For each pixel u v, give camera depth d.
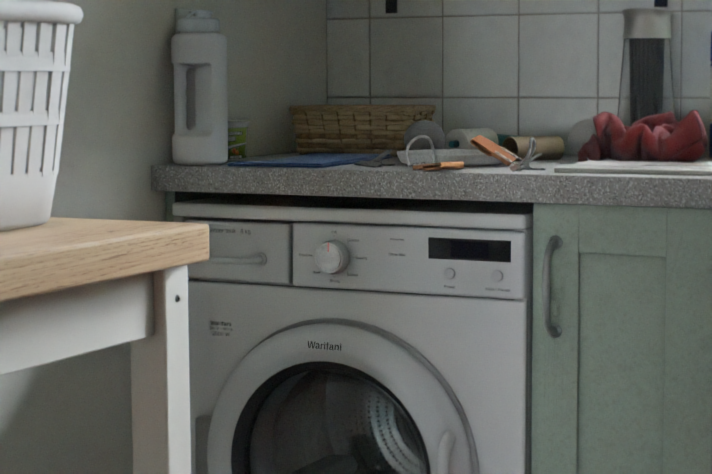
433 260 2.297
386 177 2.298
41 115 1.505
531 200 2.202
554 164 2.455
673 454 2.187
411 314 2.325
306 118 2.755
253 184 2.398
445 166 2.252
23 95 1.474
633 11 2.622
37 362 1.382
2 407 2.171
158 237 1.478
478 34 2.876
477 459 2.304
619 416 2.225
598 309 2.224
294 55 2.899
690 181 2.100
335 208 2.367
